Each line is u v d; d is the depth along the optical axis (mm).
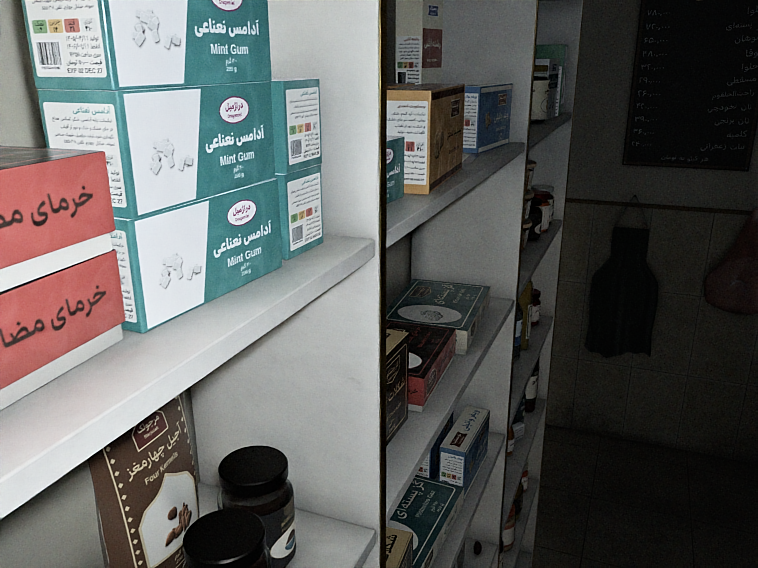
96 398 322
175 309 419
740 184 2813
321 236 585
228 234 456
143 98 369
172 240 408
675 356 3135
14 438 289
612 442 3328
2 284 304
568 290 3234
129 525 574
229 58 432
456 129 906
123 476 564
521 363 1816
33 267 319
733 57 2674
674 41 2735
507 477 1825
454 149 907
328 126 586
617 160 2969
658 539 2660
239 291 469
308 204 557
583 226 3113
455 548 1135
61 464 288
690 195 2899
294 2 564
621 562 2540
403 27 1121
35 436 290
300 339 669
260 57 462
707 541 2647
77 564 626
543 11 1880
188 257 423
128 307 395
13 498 267
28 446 283
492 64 1248
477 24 1236
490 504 1549
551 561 2547
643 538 2666
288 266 524
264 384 705
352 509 712
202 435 764
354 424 676
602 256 3122
